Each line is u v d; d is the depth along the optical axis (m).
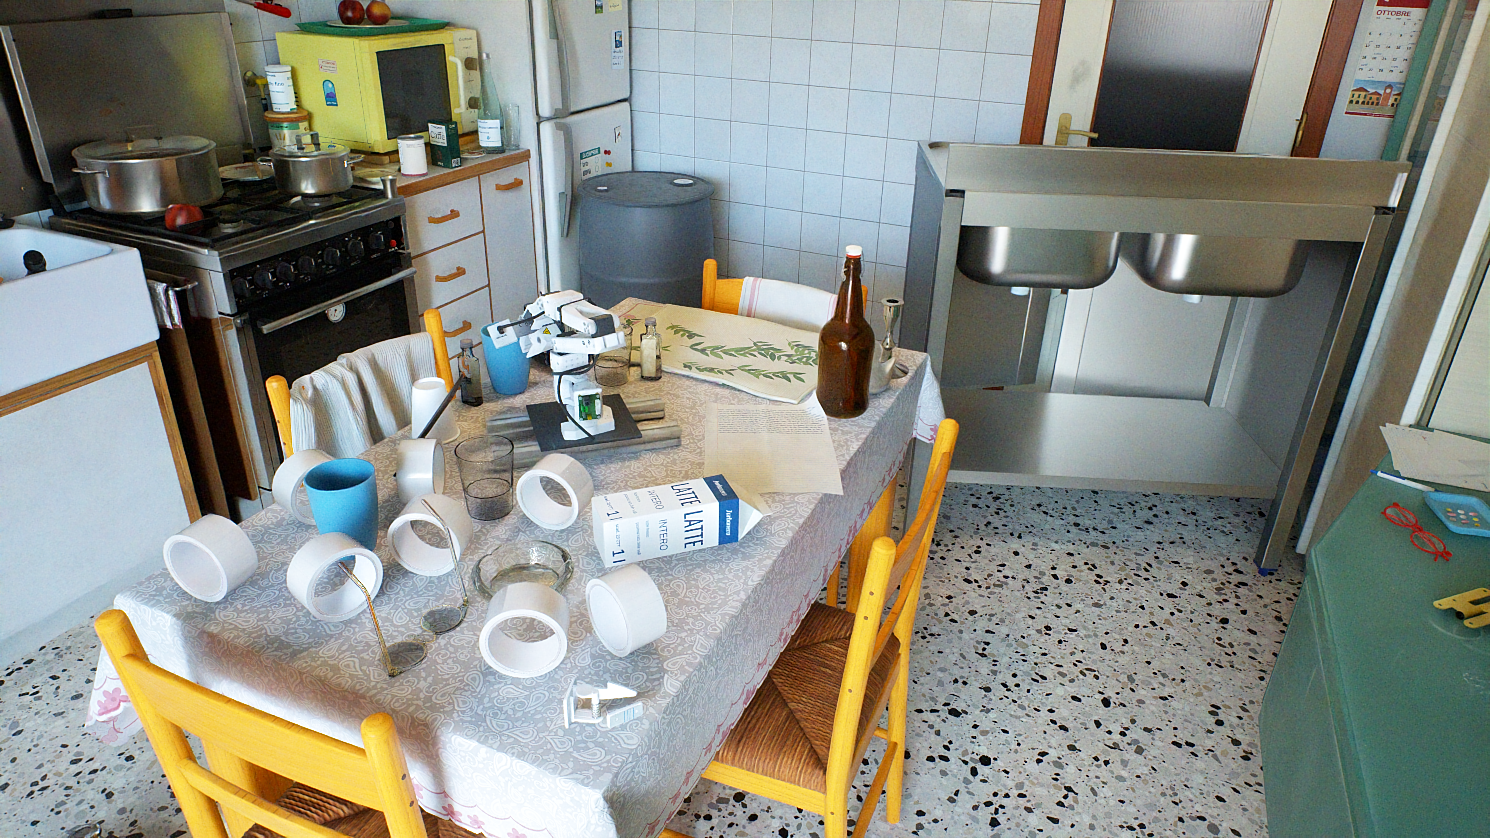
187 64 2.592
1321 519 2.511
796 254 3.646
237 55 2.769
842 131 3.386
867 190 3.431
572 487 1.291
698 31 3.465
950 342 2.993
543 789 0.956
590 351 1.420
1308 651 1.382
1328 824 1.142
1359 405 2.377
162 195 2.282
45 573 2.131
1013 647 2.304
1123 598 2.488
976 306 2.960
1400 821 1.021
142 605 1.160
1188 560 2.651
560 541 1.305
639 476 1.467
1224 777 1.959
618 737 0.989
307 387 1.609
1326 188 2.145
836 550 1.569
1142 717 2.106
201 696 0.953
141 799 1.839
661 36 3.530
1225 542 2.736
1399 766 1.090
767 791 1.426
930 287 2.330
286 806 1.291
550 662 1.060
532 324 1.527
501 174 3.097
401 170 2.789
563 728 0.999
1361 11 2.651
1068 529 2.775
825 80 3.340
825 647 1.600
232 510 2.534
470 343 1.616
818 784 1.373
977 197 2.182
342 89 2.770
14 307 1.942
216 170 2.407
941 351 2.350
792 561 1.352
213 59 2.658
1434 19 2.443
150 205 2.278
